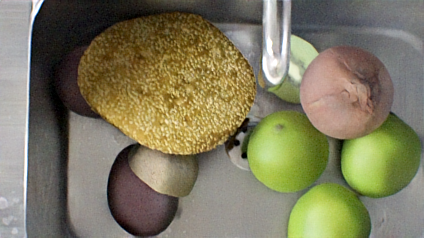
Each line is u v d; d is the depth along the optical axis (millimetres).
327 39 976
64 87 909
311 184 929
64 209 961
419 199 966
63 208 960
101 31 974
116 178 917
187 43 922
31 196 851
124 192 908
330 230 897
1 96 837
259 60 945
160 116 889
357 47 888
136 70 903
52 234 912
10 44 840
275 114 917
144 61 908
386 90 875
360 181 915
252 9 926
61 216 957
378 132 907
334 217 897
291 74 937
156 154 889
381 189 915
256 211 964
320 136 913
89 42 973
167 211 914
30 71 844
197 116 896
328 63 874
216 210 964
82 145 967
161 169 888
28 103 839
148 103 892
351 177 920
